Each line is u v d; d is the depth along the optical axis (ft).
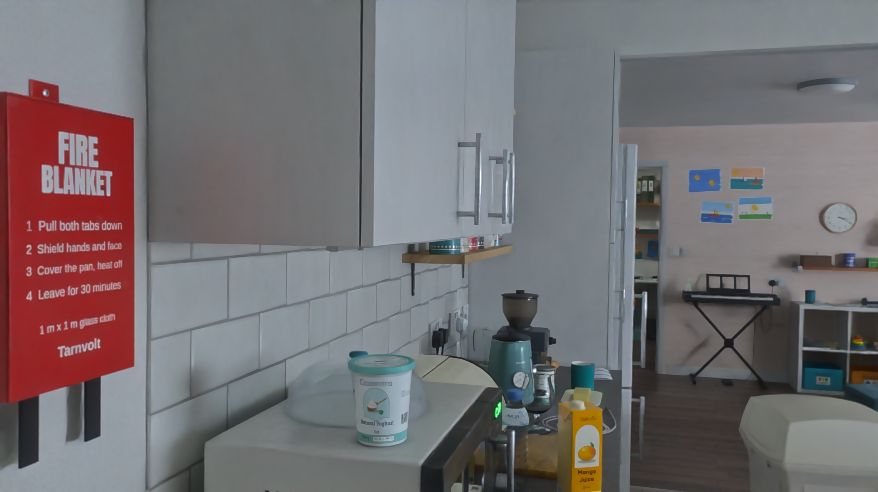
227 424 3.801
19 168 2.326
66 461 2.746
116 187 2.757
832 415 8.941
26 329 2.368
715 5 9.256
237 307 3.853
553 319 9.264
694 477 13.714
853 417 8.898
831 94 15.413
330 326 5.081
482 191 5.054
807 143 21.631
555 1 9.759
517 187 9.323
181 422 3.398
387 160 3.036
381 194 2.972
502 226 5.909
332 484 3.116
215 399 3.676
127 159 2.813
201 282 3.527
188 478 3.467
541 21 9.815
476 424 3.640
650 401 19.374
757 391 20.773
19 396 2.349
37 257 2.403
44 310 2.437
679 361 22.760
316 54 2.927
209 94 3.056
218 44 3.037
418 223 3.512
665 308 22.809
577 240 9.152
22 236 2.343
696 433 16.544
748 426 9.931
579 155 9.110
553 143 9.187
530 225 9.297
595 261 9.105
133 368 3.096
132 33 3.044
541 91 9.202
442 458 3.098
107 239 2.716
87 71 2.800
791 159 21.753
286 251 4.405
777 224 21.910
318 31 2.921
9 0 2.455
